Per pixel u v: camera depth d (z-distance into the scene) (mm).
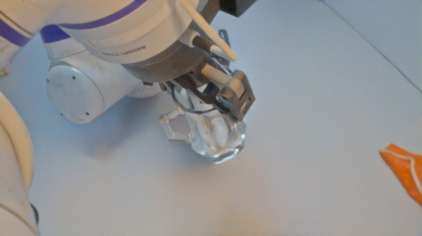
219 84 359
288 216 595
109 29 257
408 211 606
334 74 961
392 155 695
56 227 557
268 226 578
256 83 909
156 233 560
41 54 989
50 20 234
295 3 1368
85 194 613
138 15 255
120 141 723
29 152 145
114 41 270
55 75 632
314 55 1040
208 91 397
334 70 978
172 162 683
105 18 246
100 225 565
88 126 754
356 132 773
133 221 575
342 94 887
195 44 305
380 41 1073
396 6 988
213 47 299
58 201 597
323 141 746
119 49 282
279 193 634
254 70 958
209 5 368
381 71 988
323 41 1117
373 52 1078
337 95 883
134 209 594
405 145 745
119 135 737
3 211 89
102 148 704
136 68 328
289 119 800
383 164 698
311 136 757
